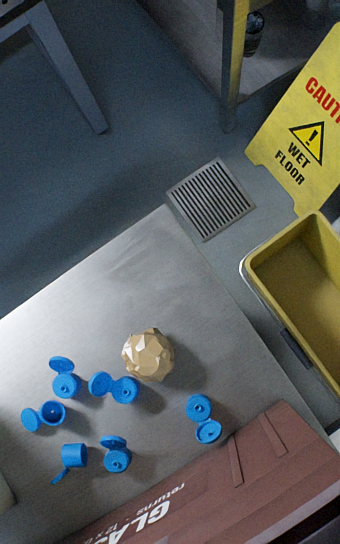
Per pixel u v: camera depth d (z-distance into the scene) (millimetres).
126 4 1519
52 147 1475
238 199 1419
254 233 1408
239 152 1436
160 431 504
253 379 505
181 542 285
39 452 509
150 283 522
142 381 511
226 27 892
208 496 345
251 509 270
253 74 1252
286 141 1225
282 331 1147
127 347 488
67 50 990
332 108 1008
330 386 1295
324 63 938
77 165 1463
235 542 238
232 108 1264
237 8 807
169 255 524
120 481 501
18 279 1436
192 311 516
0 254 1448
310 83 1013
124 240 529
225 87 1148
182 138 1451
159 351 478
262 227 1408
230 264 1402
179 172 1440
